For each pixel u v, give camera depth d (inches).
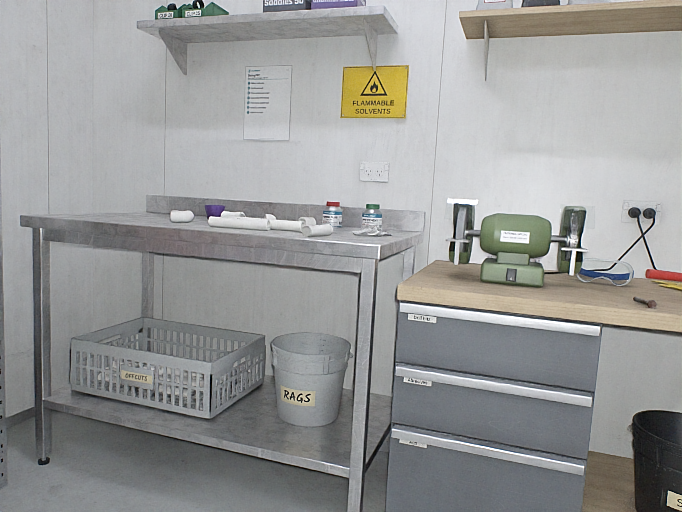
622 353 72.20
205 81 88.96
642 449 57.00
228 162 88.97
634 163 69.62
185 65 89.15
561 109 71.84
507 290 54.64
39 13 84.84
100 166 97.61
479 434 54.49
